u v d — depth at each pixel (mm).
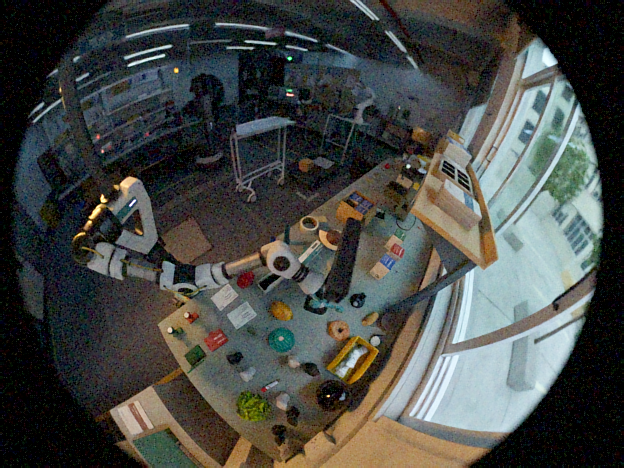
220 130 3922
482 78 1076
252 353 488
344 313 639
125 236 381
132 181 382
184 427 222
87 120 854
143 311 997
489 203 561
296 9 1085
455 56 1213
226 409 310
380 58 2556
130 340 758
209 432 288
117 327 771
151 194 2030
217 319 551
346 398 323
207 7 669
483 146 756
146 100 1680
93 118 939
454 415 502
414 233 1003
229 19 1349
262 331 553
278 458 186
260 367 455
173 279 432
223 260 1554
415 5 642
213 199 2107
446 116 3088
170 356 827
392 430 158
